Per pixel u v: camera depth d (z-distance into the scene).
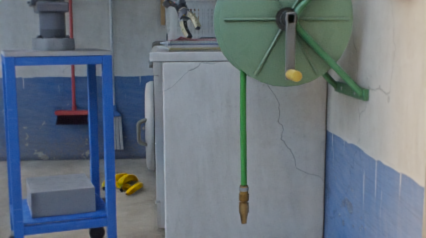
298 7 1.501
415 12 1.247
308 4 1.529
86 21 4.337
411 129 1.277
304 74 1.556
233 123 1.912
